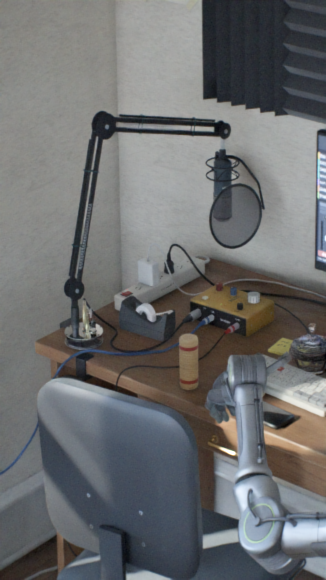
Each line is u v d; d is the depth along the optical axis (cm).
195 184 480.7
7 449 484.8
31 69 462.2
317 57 439.2
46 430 371.8
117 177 499.5
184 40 470.0
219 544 402.0
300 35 440.0
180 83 474.9
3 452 483.7
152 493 360.4
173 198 487.8
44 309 485.5
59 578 393.1
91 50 479.7
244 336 432.6
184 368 405.2
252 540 317.1
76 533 378.5
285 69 446.0
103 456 364.5
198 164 478.1
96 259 499.3
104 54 484.4
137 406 355.7
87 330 429.9
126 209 501.6
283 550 316.3
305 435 385.5
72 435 367.4
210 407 361.9
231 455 398.9
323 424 390.1
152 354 425.0
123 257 507.5
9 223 467.2
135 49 483.1
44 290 483.9
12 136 461.5
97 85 484.6
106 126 427.7
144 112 486.9
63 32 469.3
